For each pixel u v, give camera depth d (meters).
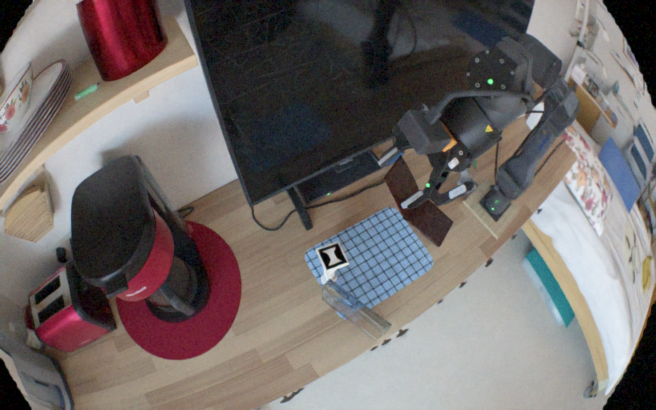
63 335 0.469
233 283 0.697
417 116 0.300
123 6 0.220
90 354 0.573
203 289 0.652
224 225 0.777
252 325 0.649
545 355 1.343
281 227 0.772
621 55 1.237
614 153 1.184
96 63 0.271
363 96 0.627
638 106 1.345
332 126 0.654
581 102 1.658
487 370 1.370
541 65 0.247
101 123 0.479
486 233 0.749
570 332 1.382
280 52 0.440
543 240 1.371
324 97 0.572
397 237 0.751
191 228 0.717
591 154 1.078
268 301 0.678
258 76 0.456
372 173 0.843
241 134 0.536
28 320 0.562
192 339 0.624
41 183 0.446
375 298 0.676
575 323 1.408
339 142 0.713
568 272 1.222
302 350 0.621
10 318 0.469
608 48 1.468
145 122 0.550
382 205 0.799
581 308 1.145
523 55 0.233
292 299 0.681
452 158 0.363
